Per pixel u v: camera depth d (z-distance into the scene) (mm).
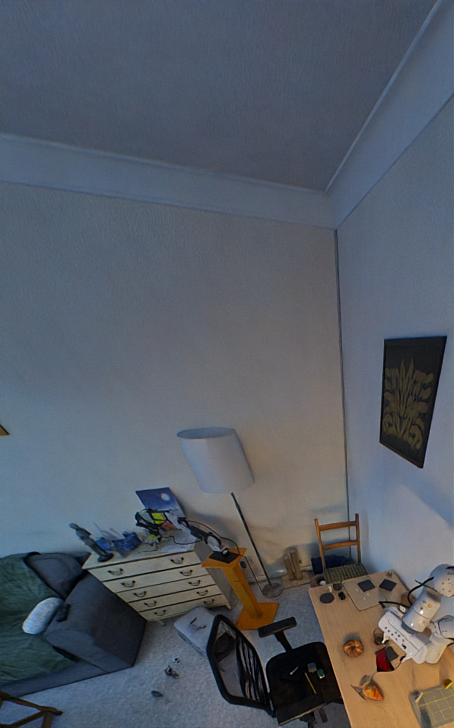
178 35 589
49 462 1543
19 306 1144
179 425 1628
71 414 1433
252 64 647
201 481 1617
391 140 805
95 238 1092
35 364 1271
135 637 2135
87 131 856
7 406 1335
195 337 1387
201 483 1631
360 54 621
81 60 644
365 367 1396
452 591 601
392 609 756
